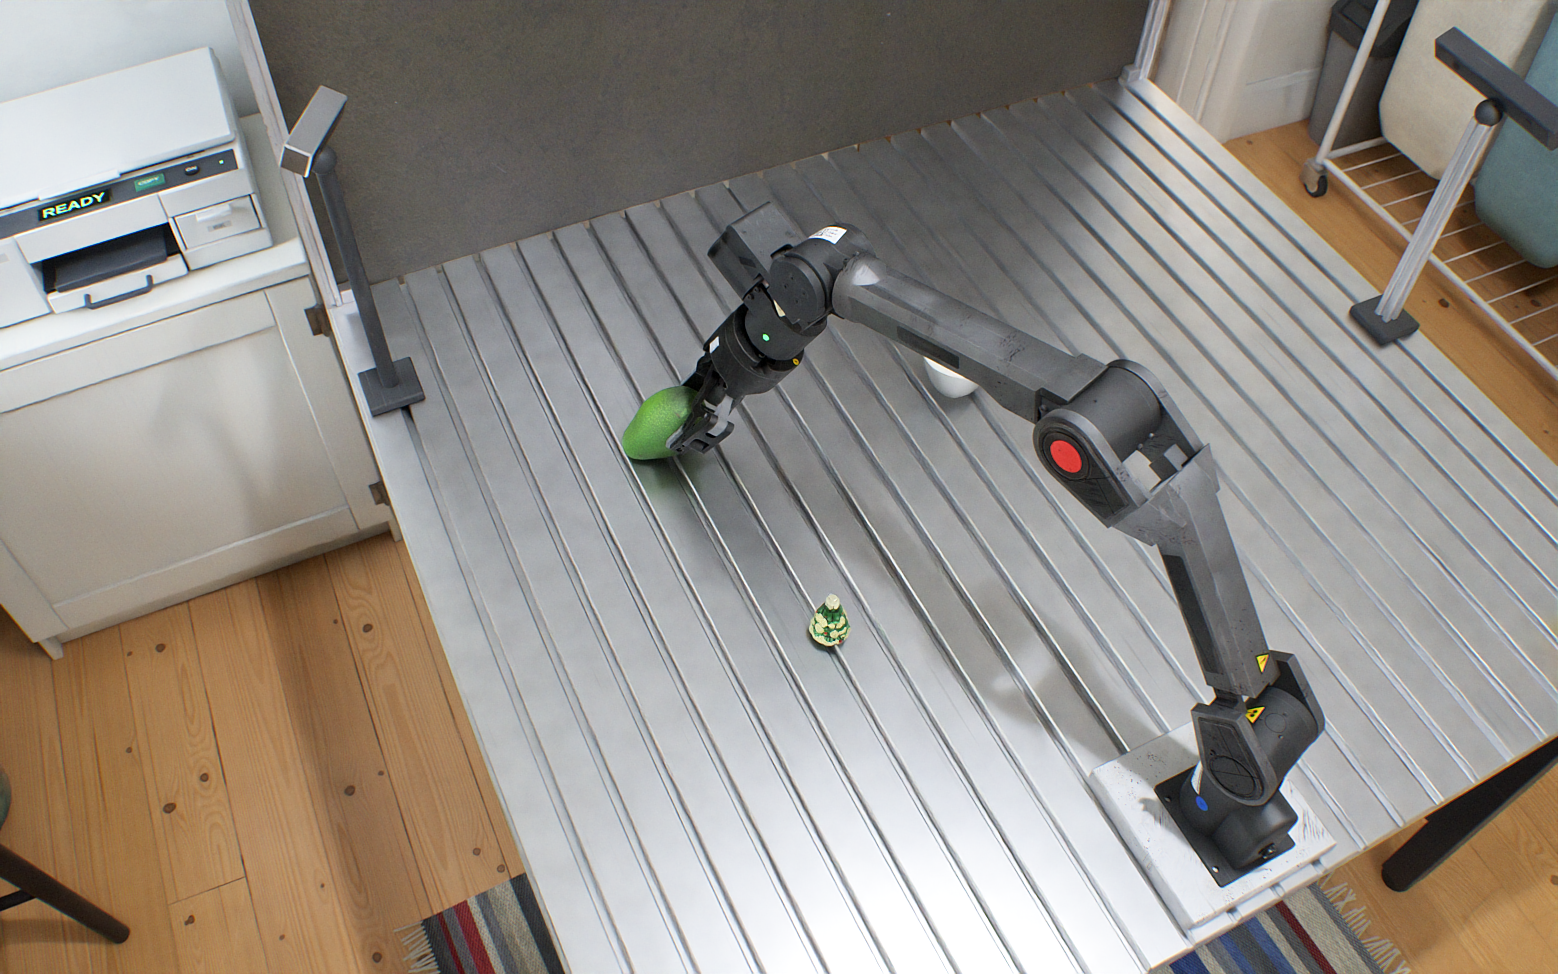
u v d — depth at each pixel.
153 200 1.456
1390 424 1.327
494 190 1.416
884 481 1.282
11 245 1.411
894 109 1.592
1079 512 1.246
